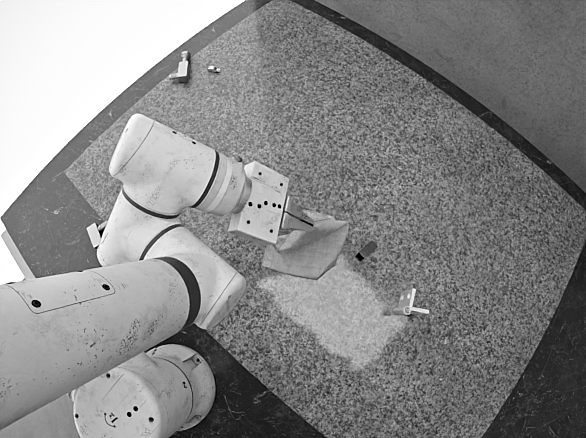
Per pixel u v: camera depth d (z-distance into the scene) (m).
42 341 0.172
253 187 0.541
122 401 0.411
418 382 0.678
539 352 0.689
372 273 0.754
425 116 0.888
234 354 0.698
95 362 0.217
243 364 0.692
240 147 0.853
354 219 0.793
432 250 0.770
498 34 0.797
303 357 0.697
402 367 0.689
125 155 0.387
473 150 0.857
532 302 0.727
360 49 0.965
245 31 0.989
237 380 0.682
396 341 0.707
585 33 0.620
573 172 0.933
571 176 0.951
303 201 0.807
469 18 0.826
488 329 0.710
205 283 0.397
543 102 0.849
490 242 0.776
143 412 0.408
